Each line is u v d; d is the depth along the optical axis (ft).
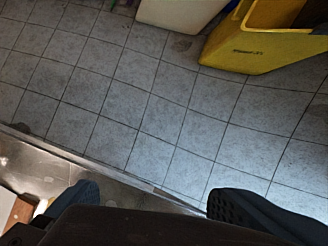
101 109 3.390
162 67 3.303
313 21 2.432
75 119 3.439
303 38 2.341
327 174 2.788
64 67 3.589
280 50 2.529
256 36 2.402
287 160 2.852
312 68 2.966
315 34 2.243
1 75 3.785
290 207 2.786
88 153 3.338
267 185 2.843
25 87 3.662
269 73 3.027
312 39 2.339
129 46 3.447
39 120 3.535
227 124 3.016
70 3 3.760
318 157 2.819
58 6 3.795
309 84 2.943
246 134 2.958
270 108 2.961
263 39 2.423
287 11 2.766
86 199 0.277
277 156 2.871
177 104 3.188
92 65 3.510
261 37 2.403
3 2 4.031
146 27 3.440
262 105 2.980
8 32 3.905
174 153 3.105
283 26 2.929
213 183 2.943
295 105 2.928
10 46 3.846
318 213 2.751
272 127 2.925
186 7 2.851
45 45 3.715
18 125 3.588
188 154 3.063
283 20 2.863
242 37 2.450
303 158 2.835
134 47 3.429
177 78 3.238
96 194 0.331
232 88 3.072
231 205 0.182
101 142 3.325
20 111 3.617
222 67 3.065
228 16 2.839
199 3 2.748
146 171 3.150
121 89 3.376
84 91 3.474
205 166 2.993
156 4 2.971
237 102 3.034
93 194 0.313
